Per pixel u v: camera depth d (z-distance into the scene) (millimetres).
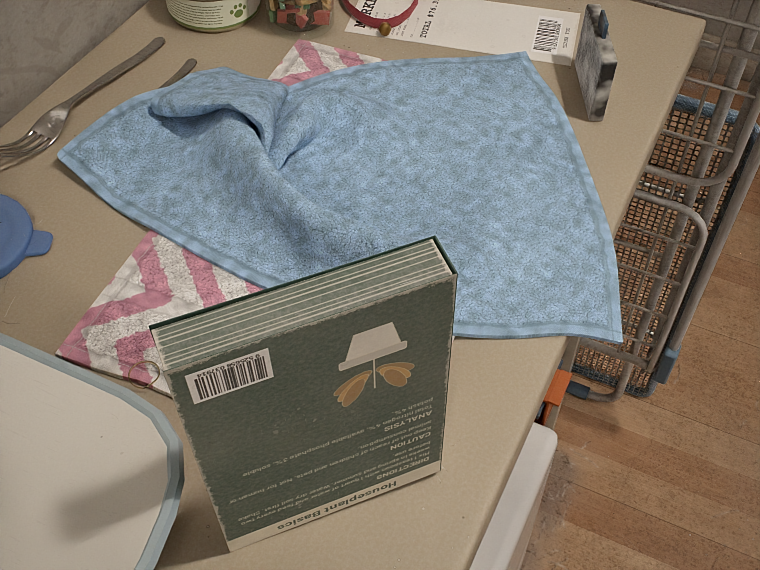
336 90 751
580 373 1554
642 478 1436
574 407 1518
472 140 718
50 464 478
